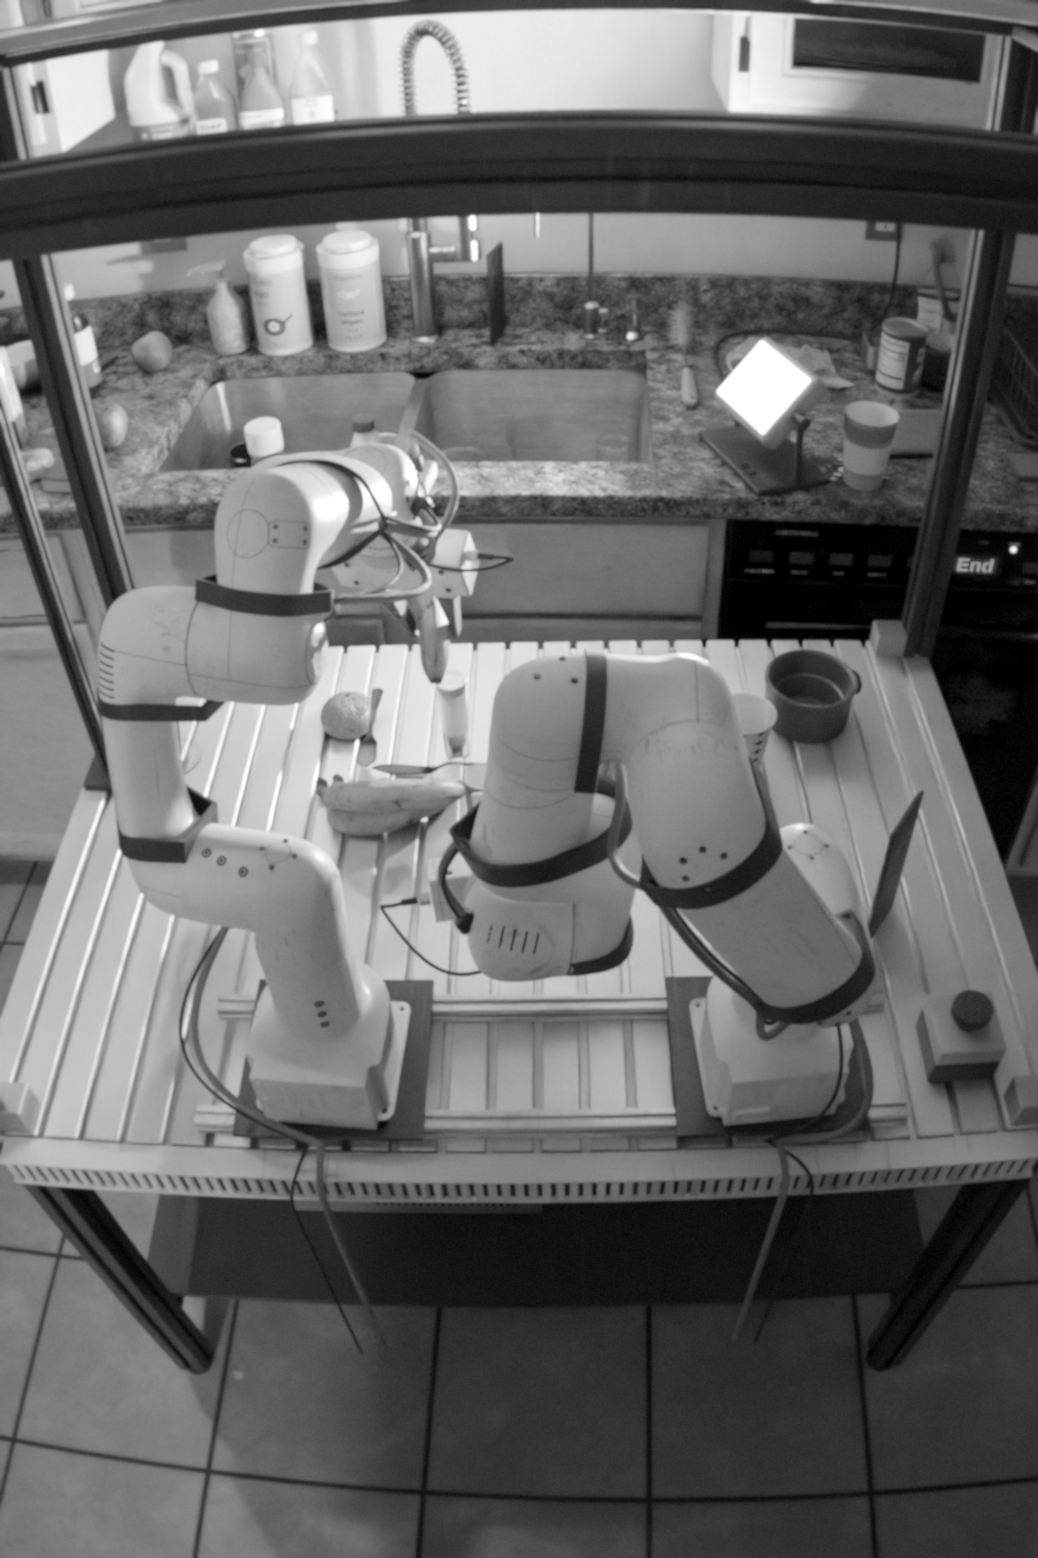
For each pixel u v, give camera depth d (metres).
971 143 0.445
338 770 1.401
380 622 1.790
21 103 1.030
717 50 1.599
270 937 0.902
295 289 1.893
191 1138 1.050
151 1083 1.092
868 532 1.648
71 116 1.533
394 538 0.942
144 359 1.912
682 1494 1.482
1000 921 1.216
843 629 1.709
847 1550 1.409
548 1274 1.500
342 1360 1.632
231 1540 1.429
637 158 0.454
